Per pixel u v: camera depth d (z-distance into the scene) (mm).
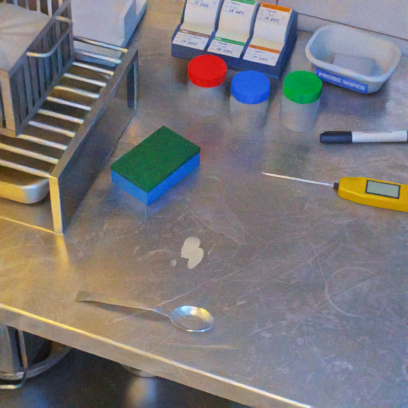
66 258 1380
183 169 1475
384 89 1637
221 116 1581
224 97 1574
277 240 1414
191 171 1499
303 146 1542
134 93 1558
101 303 1331
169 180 1459
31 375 1968
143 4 1737
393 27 1674
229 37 1648
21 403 2013
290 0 1709
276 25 1633
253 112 1590
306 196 1473
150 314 1322
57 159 1353
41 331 1329
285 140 1550
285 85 1522
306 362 1280
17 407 2007
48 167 1486
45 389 2037
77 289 1345
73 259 1379
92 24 1695
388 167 1518
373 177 1503
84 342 1311
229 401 2033
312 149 1539
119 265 1375
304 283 1365
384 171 1512
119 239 1406
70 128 1543
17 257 1378
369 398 1248
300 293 1354
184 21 1672
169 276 1365
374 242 1418
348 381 1264
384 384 1262
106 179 1482
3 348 1416
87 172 1486
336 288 1361
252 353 1287
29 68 1377
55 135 1531
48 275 1359
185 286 1355
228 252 1397
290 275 1374
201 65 1547
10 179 1381
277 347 1294
